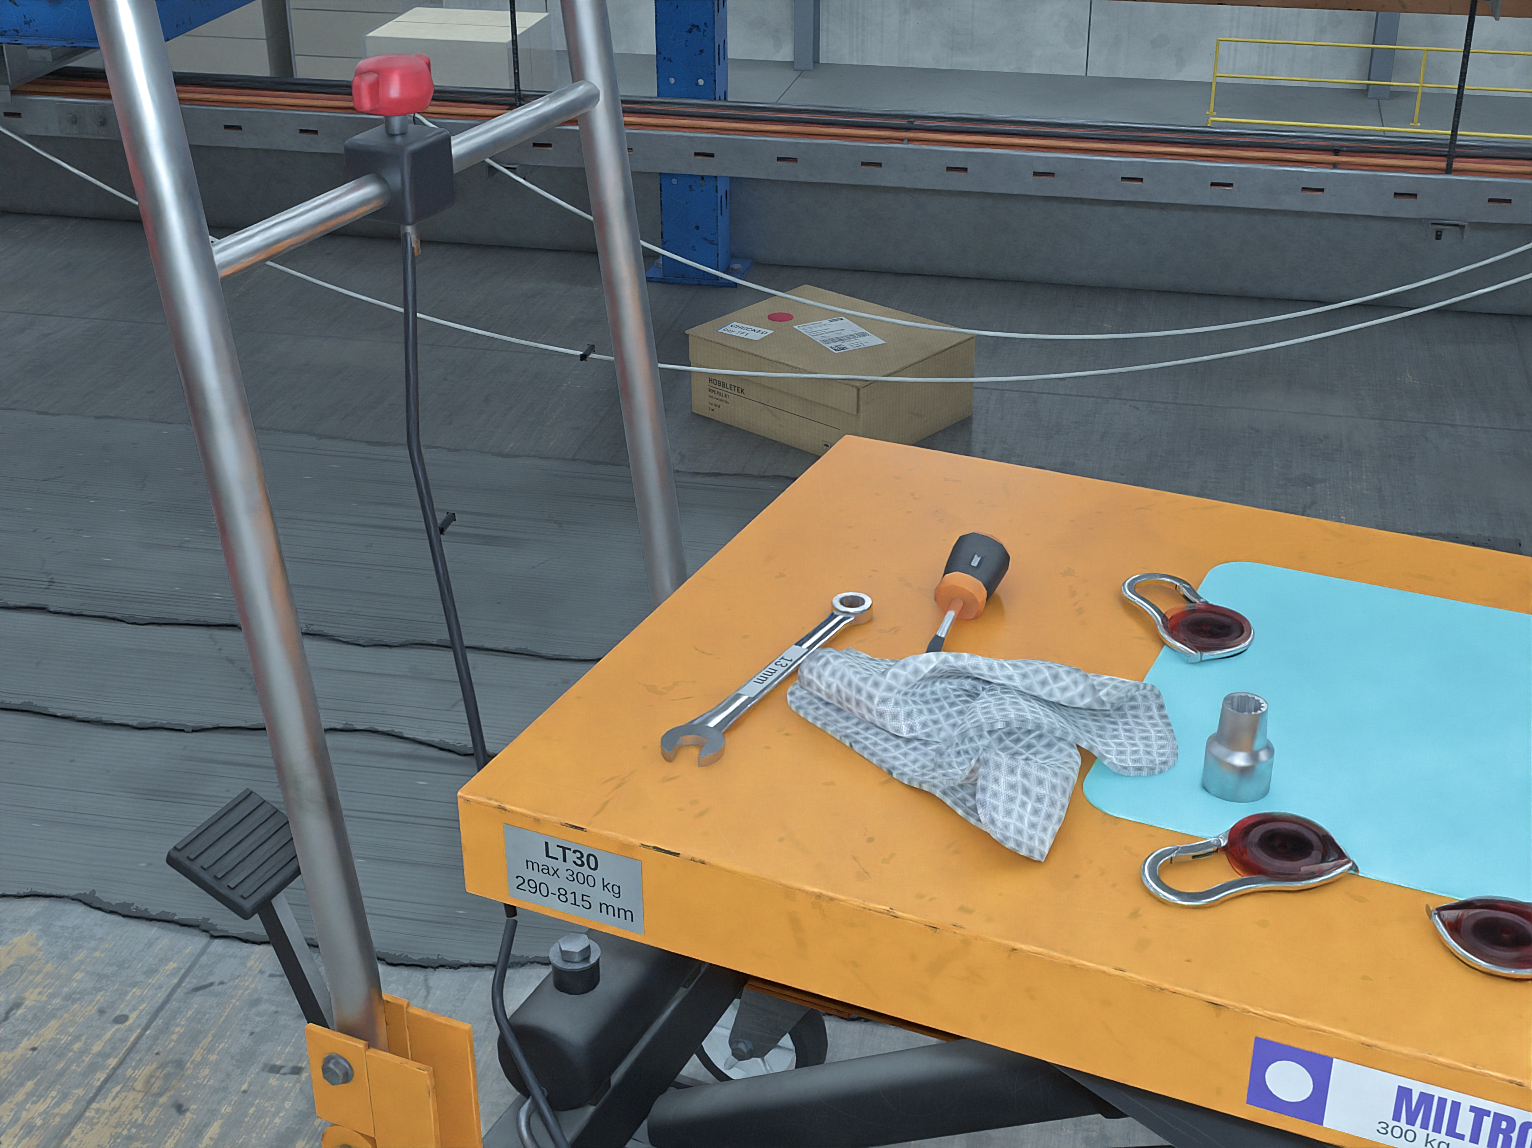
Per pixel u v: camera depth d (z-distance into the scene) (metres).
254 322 2.987
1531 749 0.948
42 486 2.461
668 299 3.074
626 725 0.971
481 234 3.301
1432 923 0.827
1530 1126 0.755
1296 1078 0.790
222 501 0.941
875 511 1.181
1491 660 1.023
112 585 2.224
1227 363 2.837
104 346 2.900
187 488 2.455
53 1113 1.497
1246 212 3.025
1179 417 2.665
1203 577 1.107
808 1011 1.463
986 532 1.157
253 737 1.957
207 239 0.902
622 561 2.280
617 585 2.226
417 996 1.616
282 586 0.966
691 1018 1.316
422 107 1.020
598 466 2.519
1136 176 2.305
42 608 2.182
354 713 1.990
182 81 2.637
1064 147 2.395
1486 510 2.412
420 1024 1.084
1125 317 3.002
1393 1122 0.780
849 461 1.245
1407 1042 0.767
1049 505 1.188
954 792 0.907
